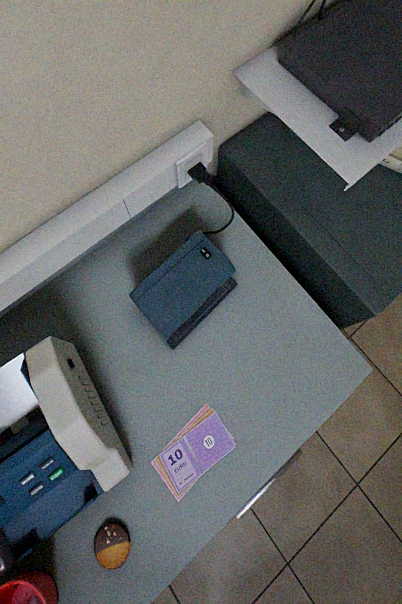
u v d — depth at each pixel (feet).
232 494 2.519
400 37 2.594
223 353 2.881
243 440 2.646
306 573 4.523
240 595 4.447
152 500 2.509
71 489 2.427
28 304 3.046
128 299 3.055
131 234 3.286
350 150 2.431
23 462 2.062
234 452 2.617
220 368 2.838
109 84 2.016
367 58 2.518
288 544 4.635
